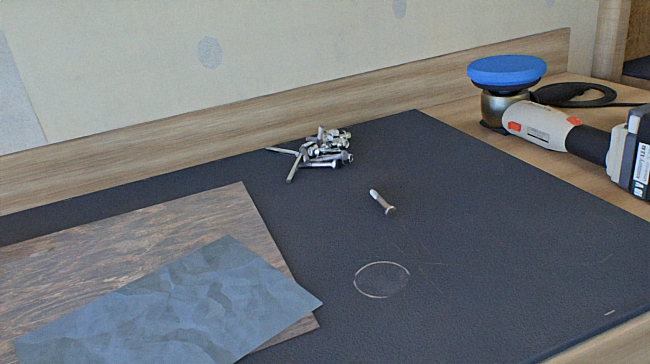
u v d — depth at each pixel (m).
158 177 0.901
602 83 1.095
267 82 0.958
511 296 0.498
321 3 0.939
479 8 1.072
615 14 1.150
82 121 0.861
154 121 0.893
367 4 0.974
